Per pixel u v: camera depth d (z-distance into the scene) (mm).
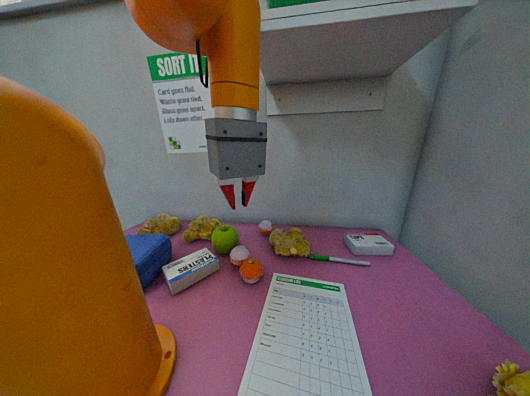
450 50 383
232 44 191
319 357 204
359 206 537
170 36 171
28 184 88
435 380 184
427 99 427
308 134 493
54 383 115
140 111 545
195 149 557
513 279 266
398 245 448
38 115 89
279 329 238
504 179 281
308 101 462
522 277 256
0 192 82
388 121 454
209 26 158
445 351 210
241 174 265
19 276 94
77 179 106
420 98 429
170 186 615
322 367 195
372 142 476
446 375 188
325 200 547
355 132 474
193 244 470
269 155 528
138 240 356
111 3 463
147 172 611
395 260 387
